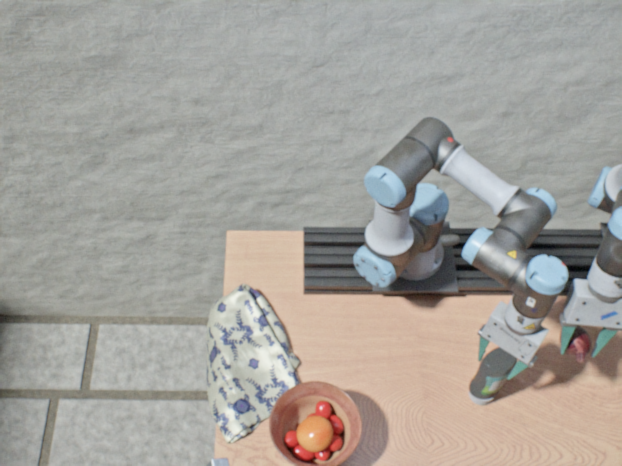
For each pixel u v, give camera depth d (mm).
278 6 1448
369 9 1455
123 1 1434
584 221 2052
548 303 1237
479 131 1748
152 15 1463
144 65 1571
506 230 1276
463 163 1336
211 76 1598
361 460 1506
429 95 1650
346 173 1873
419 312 1687
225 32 1500
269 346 1607
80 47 1528
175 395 2347
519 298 1260
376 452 1516
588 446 1535
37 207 1982
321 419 1447
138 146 1783
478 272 1700
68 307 2436
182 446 2257
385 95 1649
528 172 1875
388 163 1302
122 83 1613
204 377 2376
